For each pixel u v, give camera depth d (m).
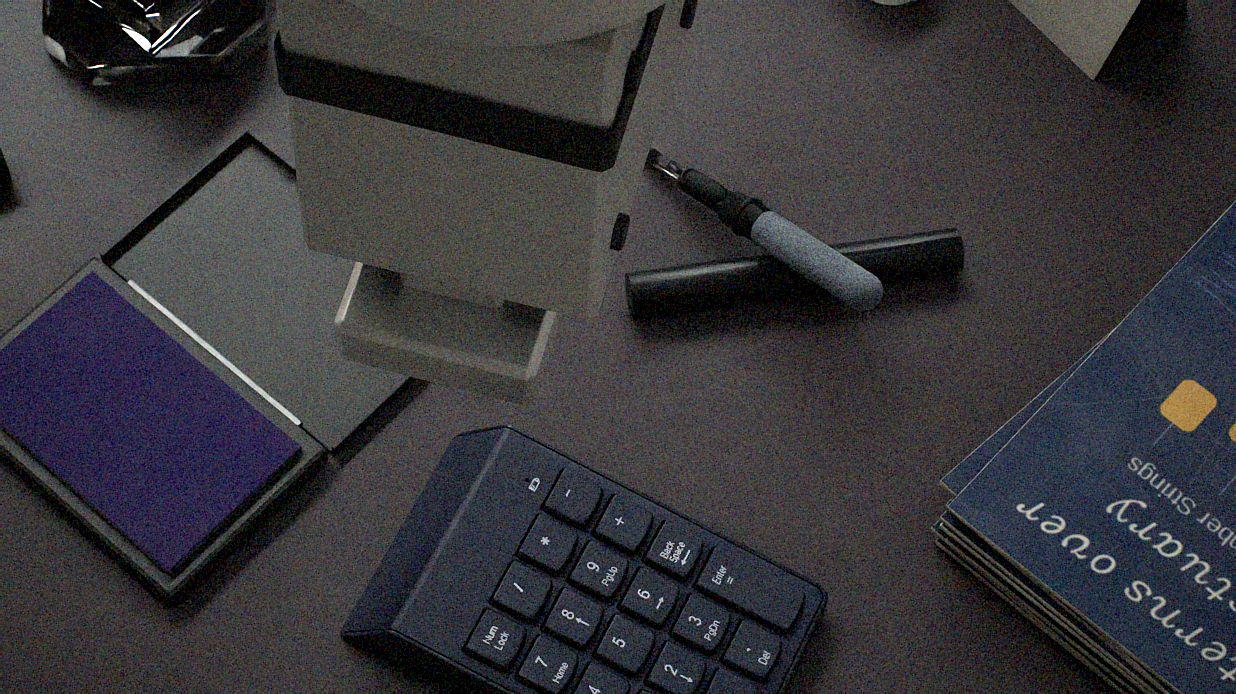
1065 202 0.909
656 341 0.875
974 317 0.885
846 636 0.827
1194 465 0.829
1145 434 0.834
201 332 0.867
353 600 0.825
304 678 0.812
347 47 0.369
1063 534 0.815
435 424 0.857
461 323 0.425
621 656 0.798
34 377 0.845
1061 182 0.913
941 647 0.826
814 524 0.845
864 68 0.933
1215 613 0.804
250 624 0.820
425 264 0.417
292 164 0.896
